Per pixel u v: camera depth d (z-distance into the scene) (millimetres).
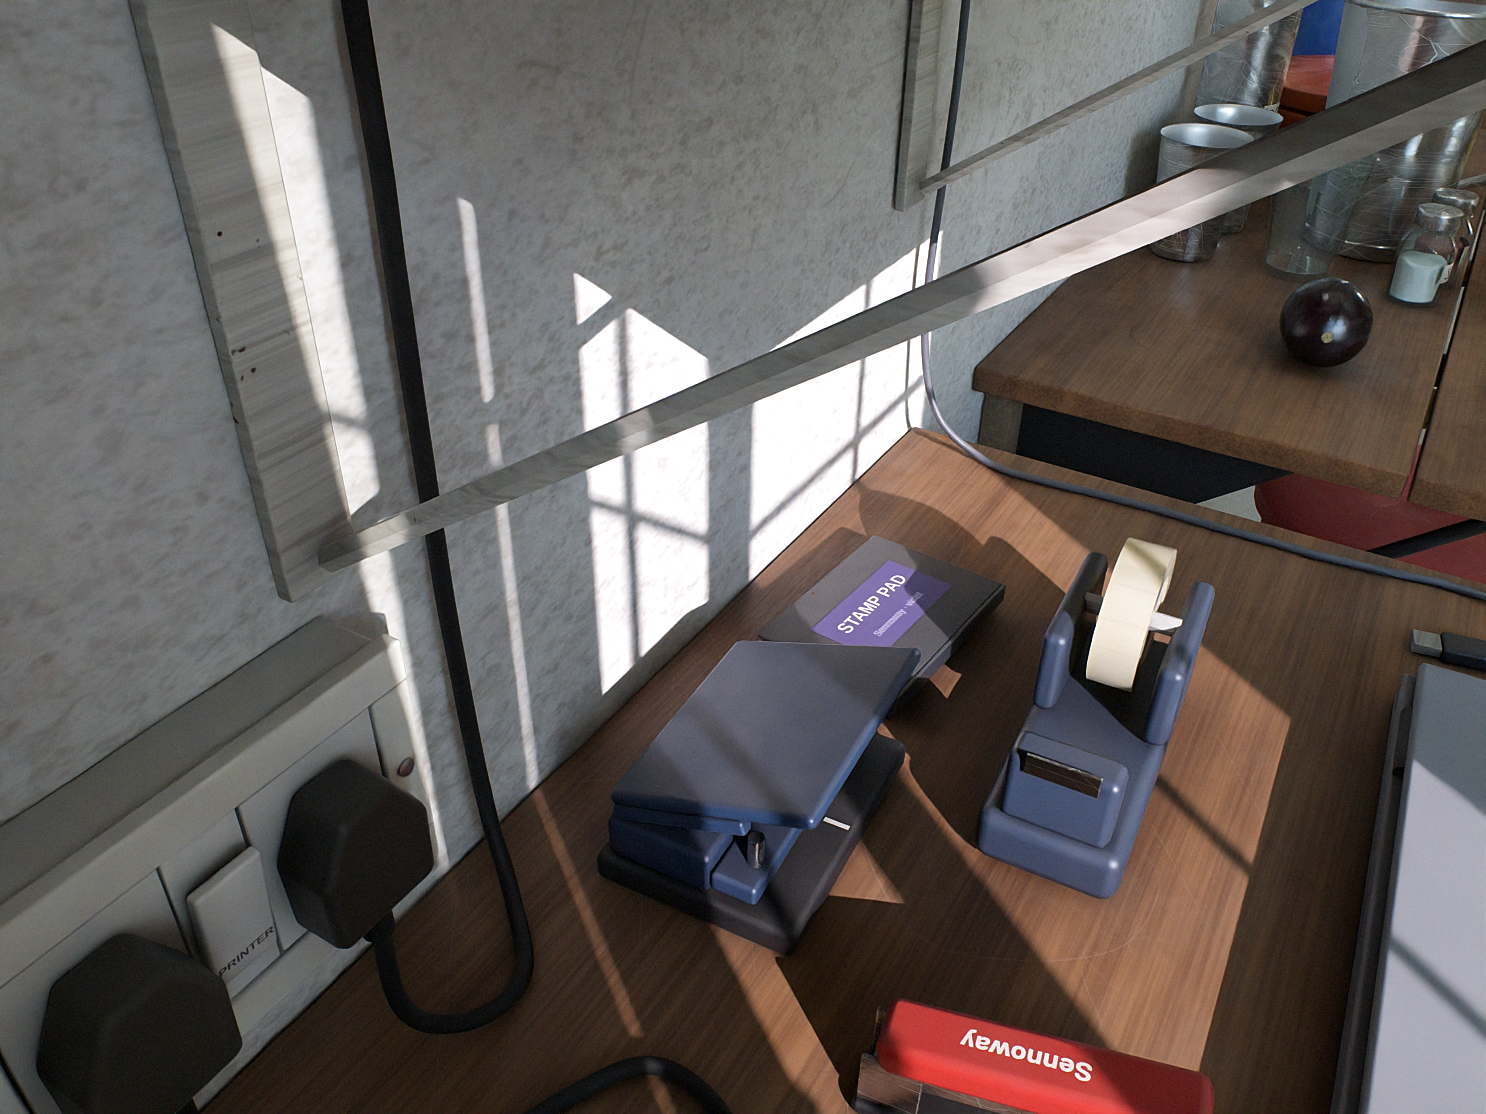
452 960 407
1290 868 445
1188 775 485
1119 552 620
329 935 317
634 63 393
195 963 284
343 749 325
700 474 518
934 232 635
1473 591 588
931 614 548
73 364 257
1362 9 915
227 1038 288
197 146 258
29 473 256
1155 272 956
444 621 377
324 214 303
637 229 423
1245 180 156
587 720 498
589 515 452
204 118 258
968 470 689
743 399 219
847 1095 368
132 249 261
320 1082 369
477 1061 376
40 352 250
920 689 527
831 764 397
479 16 328
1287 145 153
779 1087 370
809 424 602
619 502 467
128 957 268
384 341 334
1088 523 643
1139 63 941
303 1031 384
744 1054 379
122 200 256
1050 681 470
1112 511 653
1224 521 646
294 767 311
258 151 272
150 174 260
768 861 414
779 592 587
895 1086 352
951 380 776
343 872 307
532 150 363
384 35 302
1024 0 682
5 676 266
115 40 244
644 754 432
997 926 421
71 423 261
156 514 287
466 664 391
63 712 281
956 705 519
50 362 253
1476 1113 340
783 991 398
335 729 319
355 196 310
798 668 457
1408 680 512
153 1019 265
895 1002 357
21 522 258
